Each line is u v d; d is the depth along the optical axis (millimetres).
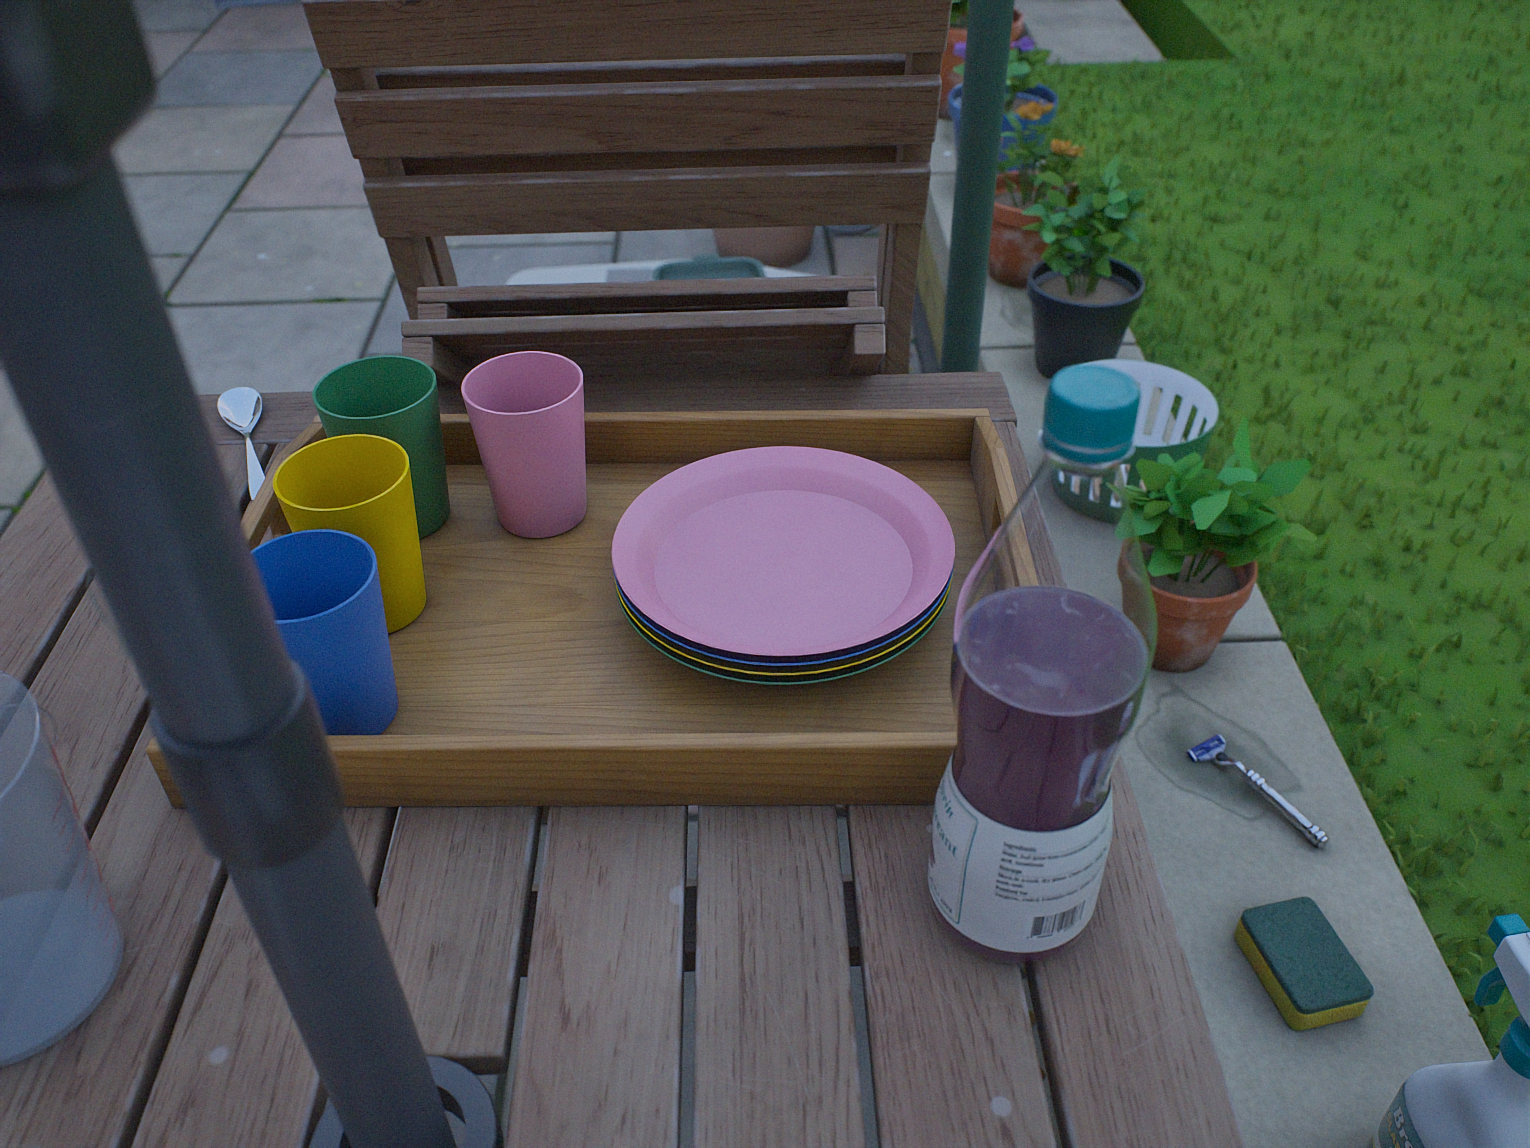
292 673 373
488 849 651
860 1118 540
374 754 647
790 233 2661
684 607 739
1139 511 1205
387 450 746
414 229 1032
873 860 642
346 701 669
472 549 825
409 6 872
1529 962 739
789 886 631
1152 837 1149
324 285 2700
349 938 426
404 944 609
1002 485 778
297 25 4081
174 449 305
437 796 667
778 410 961
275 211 2992
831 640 714
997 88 1232
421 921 619
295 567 685
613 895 628
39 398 286
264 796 369
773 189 1009
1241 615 1375
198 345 2517
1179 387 1536
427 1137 514
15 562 838
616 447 887
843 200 1021
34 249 264
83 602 806
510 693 724
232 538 331
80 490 302
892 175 1002
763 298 981
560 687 727
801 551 777
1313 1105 956
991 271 1968
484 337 924
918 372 2391
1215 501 1160
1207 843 1143
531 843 656
